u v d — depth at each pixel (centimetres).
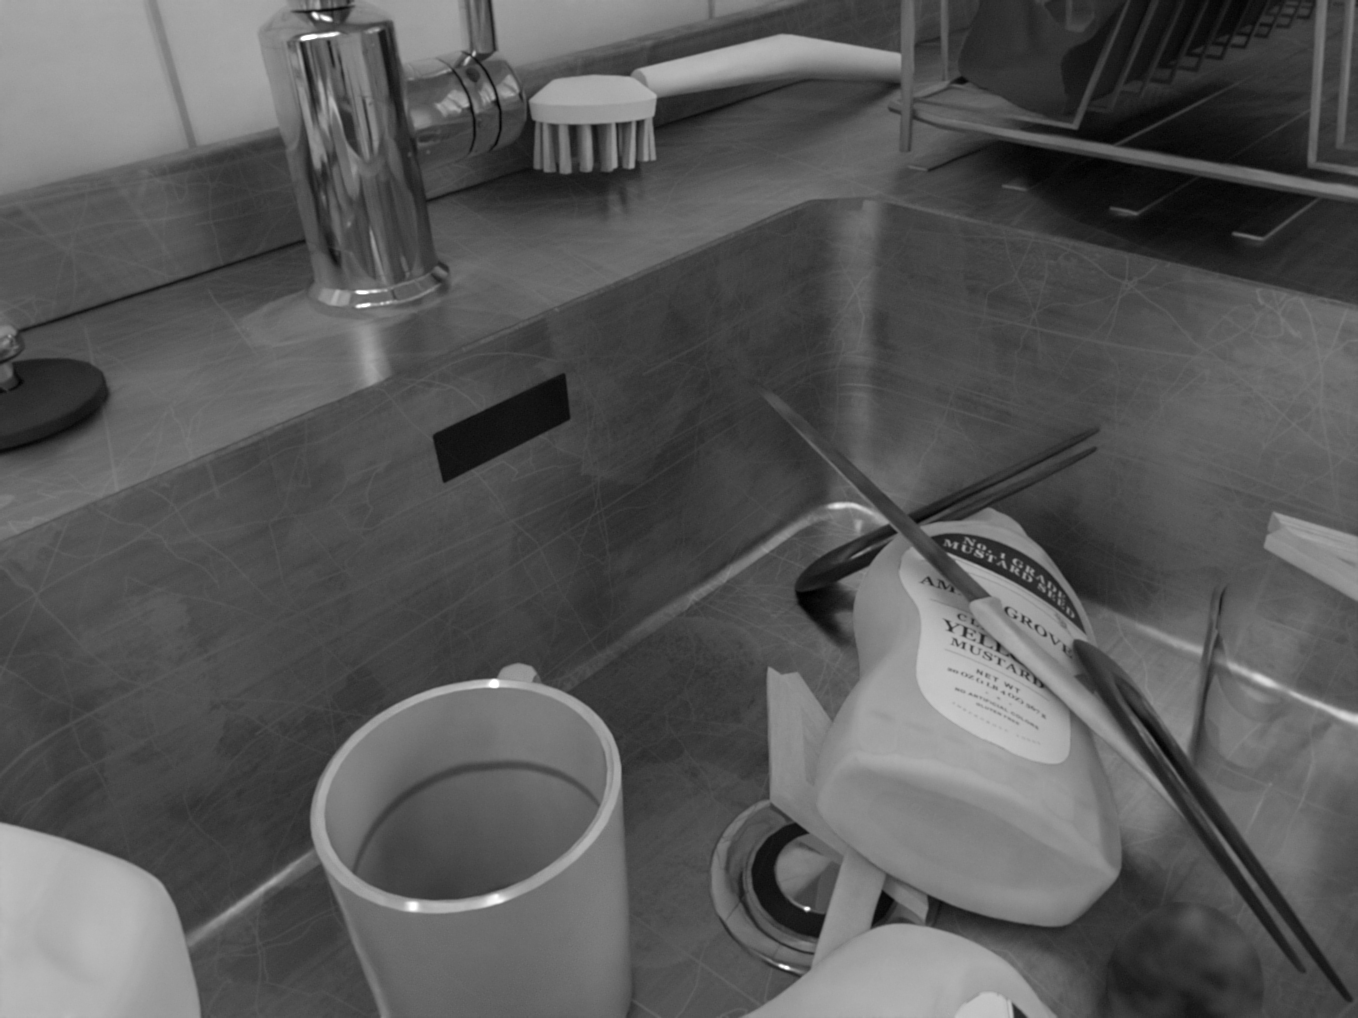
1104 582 49.0
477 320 40.0
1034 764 34.8
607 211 49.2
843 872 36.7
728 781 42.4
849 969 25.4
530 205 50.4
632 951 36.5
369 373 36.8
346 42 36.0
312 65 36.1
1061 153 53.4
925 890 36.4
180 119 43.4
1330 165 43.8
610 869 29.9
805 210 49.1
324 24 35.9
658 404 46.2
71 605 31.1
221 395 35.9
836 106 62.4
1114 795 41.0
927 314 49.9
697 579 52.1
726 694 46.4
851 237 50.4
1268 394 40.9
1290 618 43.7
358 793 32.0
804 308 51.4
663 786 42.3
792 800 40.2
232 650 35.3
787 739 42.9
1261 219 44.5
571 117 50.4
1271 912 36.7
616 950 31.8
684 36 59.3
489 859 37.0
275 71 36.7
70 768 32.6
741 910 37.5
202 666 34.7
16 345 34.3
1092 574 49.3
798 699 44.9
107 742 33.2
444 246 46.4
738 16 61.9
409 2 48.6
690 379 47.2
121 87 41.5
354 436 36.1
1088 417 46.4
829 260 50.9
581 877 28.4
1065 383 46.5
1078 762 36.5
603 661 48.3
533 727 33.9
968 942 26.9
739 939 36.5
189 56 42.8
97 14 40.1
